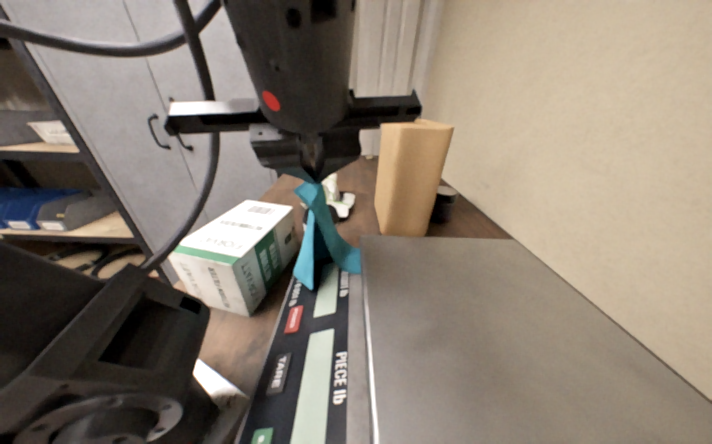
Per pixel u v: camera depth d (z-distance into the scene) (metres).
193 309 0.150
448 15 0.840
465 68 0.700
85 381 0.083
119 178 0.846
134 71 0.657
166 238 1.004
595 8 0.327
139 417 0.098
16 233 1.007
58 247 1.546
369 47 0.968
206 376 0.202
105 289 0.106
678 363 0.235
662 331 0.248
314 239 0.305
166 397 0.102
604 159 0.309
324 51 0.081
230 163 0.807
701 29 0.227
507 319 0.166
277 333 0.214
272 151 0.130
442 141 0.347
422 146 0.355
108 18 0.592
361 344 0.173
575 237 0.345
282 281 0.333
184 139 0.763
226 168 0.818
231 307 0.273
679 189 0.238
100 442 0.088
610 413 0.116
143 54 0.127
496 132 0.541
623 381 0.130
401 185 0.390
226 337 0.252
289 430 0.140
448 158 0.801
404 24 0.924
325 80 0.092
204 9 0.119
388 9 0.902
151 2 0.574
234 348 0.241
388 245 0.249
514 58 0.488
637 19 0.278
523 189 0.451
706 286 0.218
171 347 0.117
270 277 0.313
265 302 0.297
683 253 0.234
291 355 0.184
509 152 0.495
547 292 0.192
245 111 0.121
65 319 0.092
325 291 0.237
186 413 0.145
